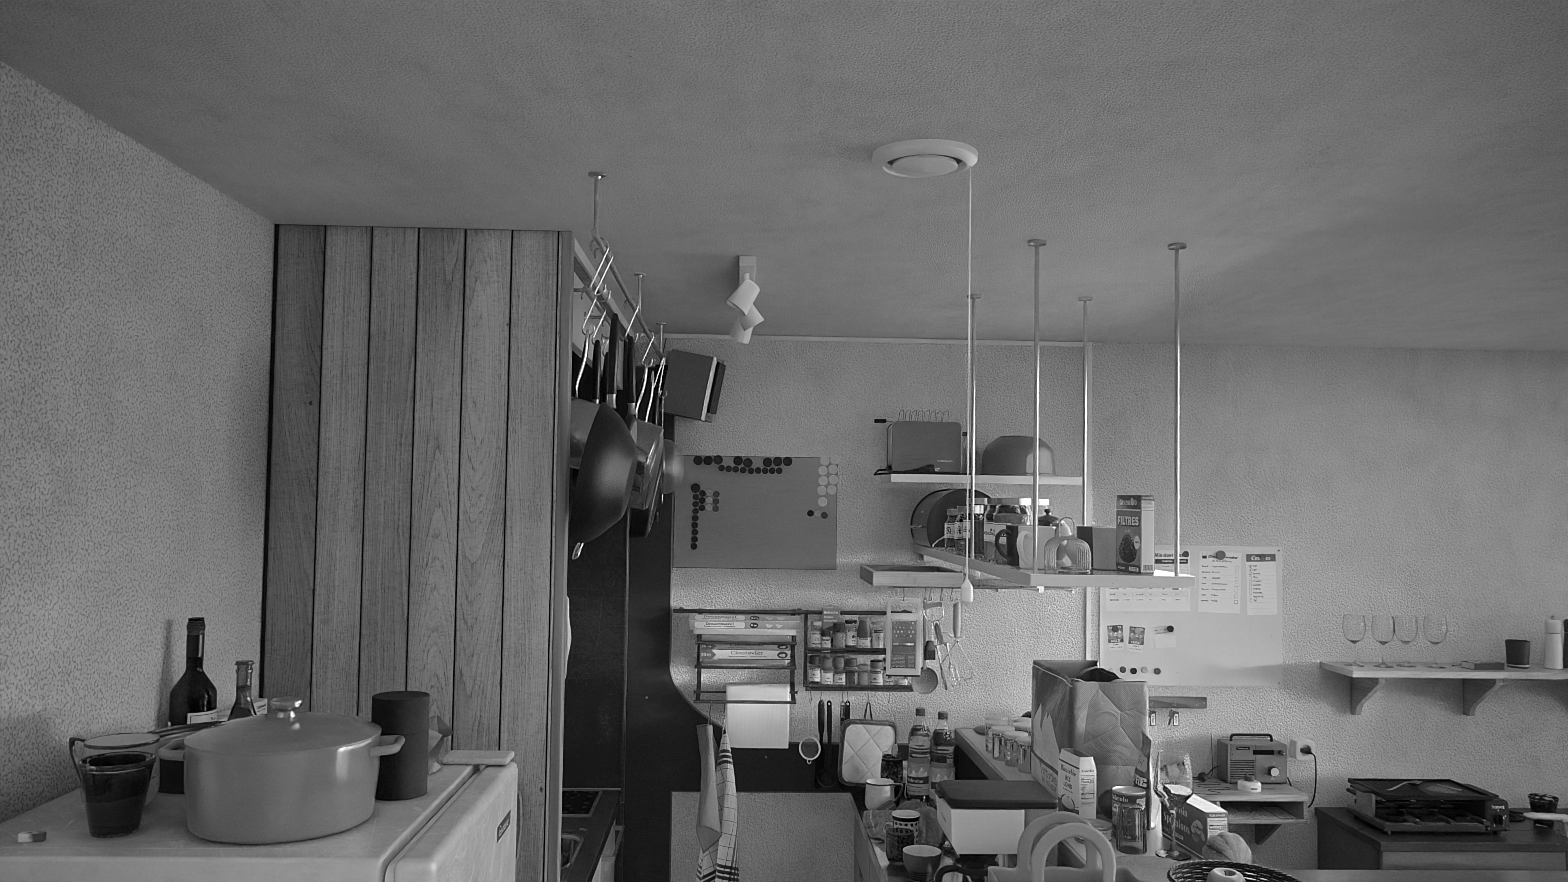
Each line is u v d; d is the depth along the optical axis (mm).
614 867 3950
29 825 1519
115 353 1854
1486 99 1616
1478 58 1469
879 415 4064
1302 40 1421
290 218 2429
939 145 1827
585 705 3968
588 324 3070
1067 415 4089
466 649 2457
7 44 1497
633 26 1409
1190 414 4106
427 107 1717
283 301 2472
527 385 2484
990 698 4038
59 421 1704
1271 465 4109
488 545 2467
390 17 1394
